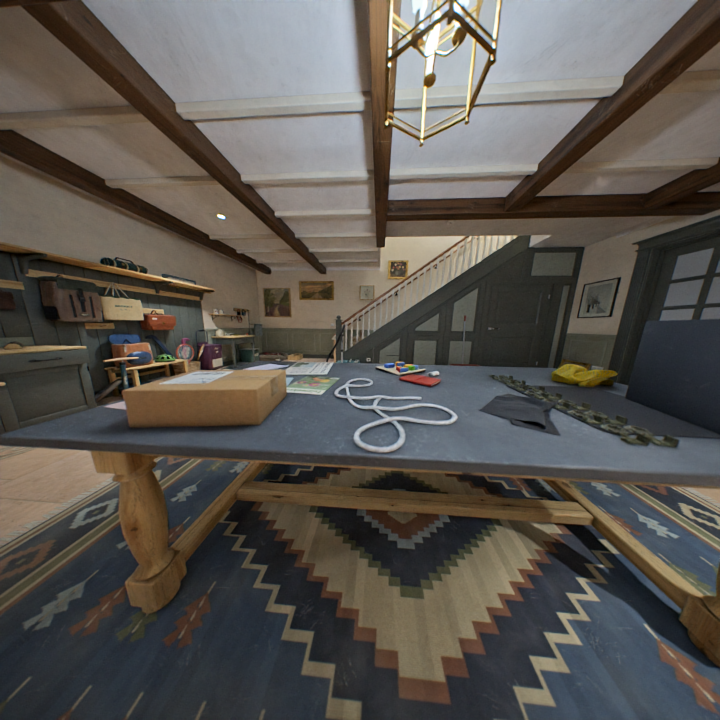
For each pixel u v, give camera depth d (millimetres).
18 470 1090
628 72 1020
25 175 1638
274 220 2332
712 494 992
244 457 353
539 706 427
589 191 1915
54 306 1696
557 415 504
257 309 4804
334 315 4765
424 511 803
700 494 990
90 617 548
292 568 664
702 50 843
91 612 557
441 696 437
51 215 1774
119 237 2238
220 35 913
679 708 427
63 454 1227
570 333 3382
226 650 495
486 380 829
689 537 781
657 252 2389
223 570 656
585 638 522
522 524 823
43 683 447
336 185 1880
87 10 836
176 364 2791
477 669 473
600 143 1419
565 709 424
